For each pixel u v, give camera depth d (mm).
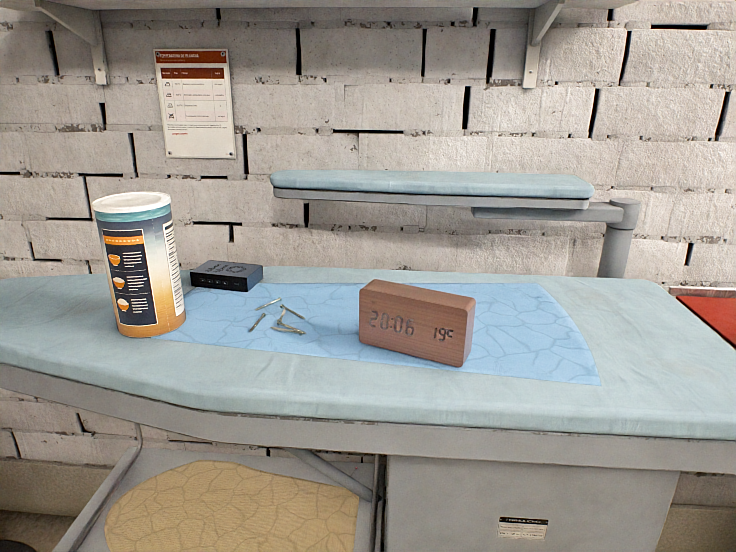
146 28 1005
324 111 1037
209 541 829
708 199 1036
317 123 1047
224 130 1061
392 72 999
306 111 1040
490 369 626
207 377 605
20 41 1034
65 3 895
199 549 815
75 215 1168
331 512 889
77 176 1135
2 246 1214
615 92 977
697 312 824
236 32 995
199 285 857
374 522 849
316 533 847
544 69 972
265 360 642
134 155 1116
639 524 743
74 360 641
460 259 1130
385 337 660
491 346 679
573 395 576
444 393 579
